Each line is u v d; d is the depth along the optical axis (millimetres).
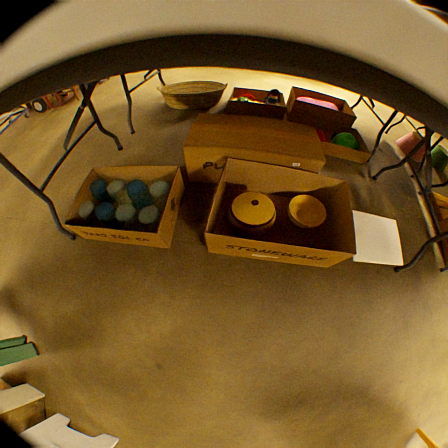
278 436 401
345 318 649
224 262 710
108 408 383
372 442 340
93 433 290
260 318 634
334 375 541
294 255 628
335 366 559
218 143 641
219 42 69
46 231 669
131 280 643
